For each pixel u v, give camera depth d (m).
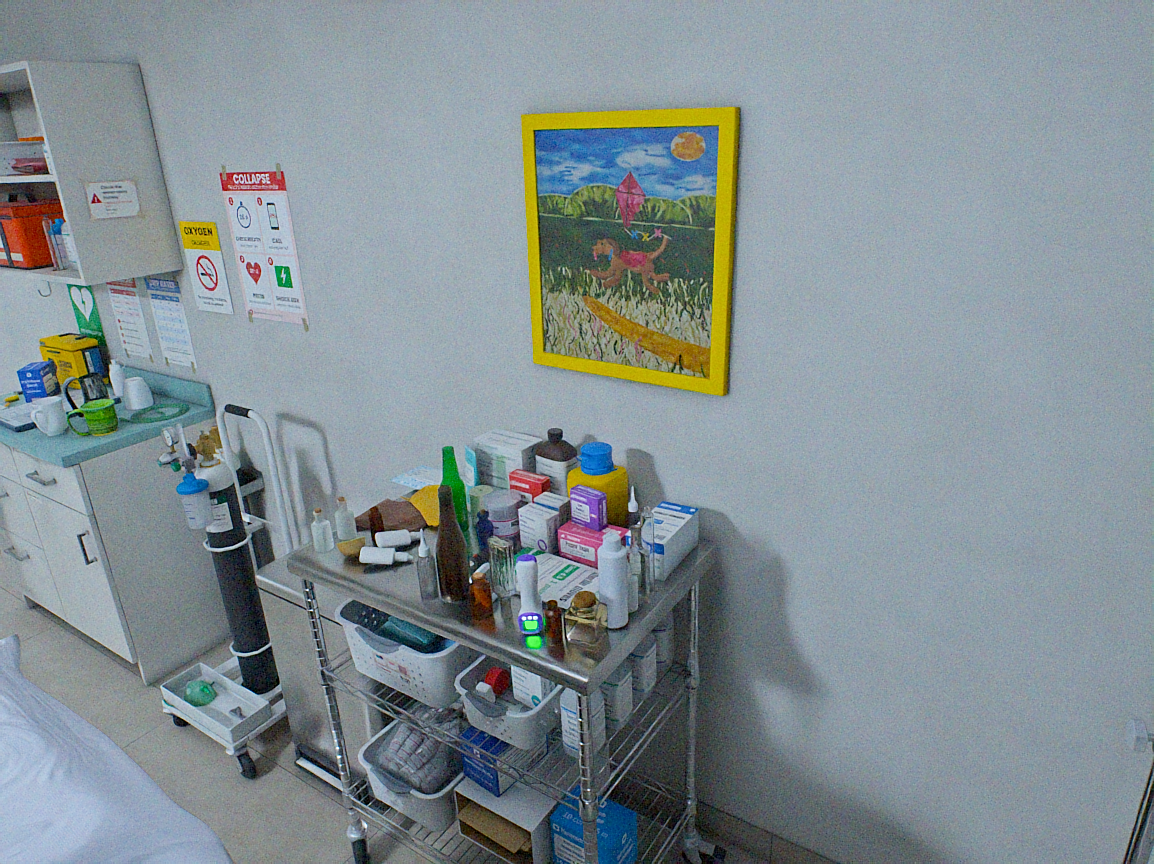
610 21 1.428
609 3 1.418
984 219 1.196
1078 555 1.277
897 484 1.410
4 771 0.784
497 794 1.668
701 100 1.382
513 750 1.678
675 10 1.355
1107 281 1.133
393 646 1.579
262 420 2.165
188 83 2.171
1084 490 1.241
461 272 1.831
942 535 1.394
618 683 1.474
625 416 1.701
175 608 2.656
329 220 2.028
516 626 1.368
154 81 2.256
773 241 1.393
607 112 1.465
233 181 2.198
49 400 2.467
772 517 1.578
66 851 0.706
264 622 2.362
